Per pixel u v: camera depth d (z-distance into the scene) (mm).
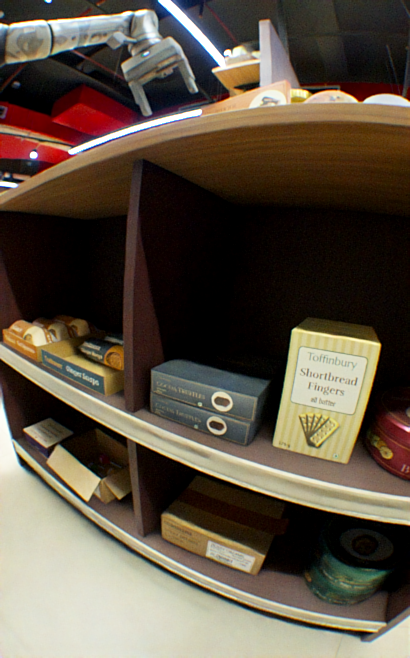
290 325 637
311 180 391
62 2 1267
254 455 341
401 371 519
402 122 173
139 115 4001
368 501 245
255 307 674
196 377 399
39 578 387
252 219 645
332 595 308
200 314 575
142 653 258
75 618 310
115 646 263
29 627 242
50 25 218
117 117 3433
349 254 548
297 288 617
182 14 1105
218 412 376
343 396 308
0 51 202
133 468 458
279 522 466
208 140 290
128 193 560
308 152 289
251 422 356
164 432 373
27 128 3153
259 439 379
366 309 546
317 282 593
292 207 593
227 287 672
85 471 591
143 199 375
